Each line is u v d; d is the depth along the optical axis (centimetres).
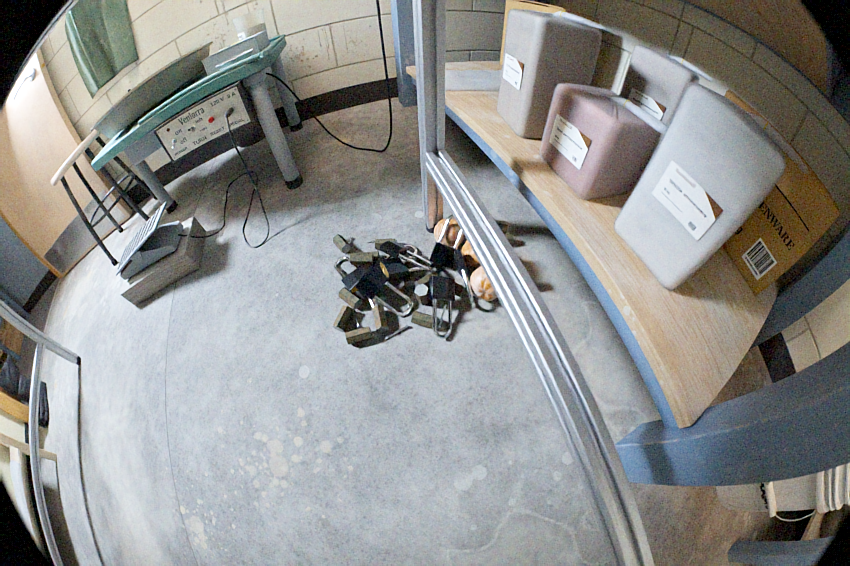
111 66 28.1
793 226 19.3
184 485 32.5
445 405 43.9
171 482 32.1
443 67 31.0
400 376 46.5
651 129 30.2
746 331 28.5
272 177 77.3
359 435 41.3
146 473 31.4
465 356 48.1
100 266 63.8
